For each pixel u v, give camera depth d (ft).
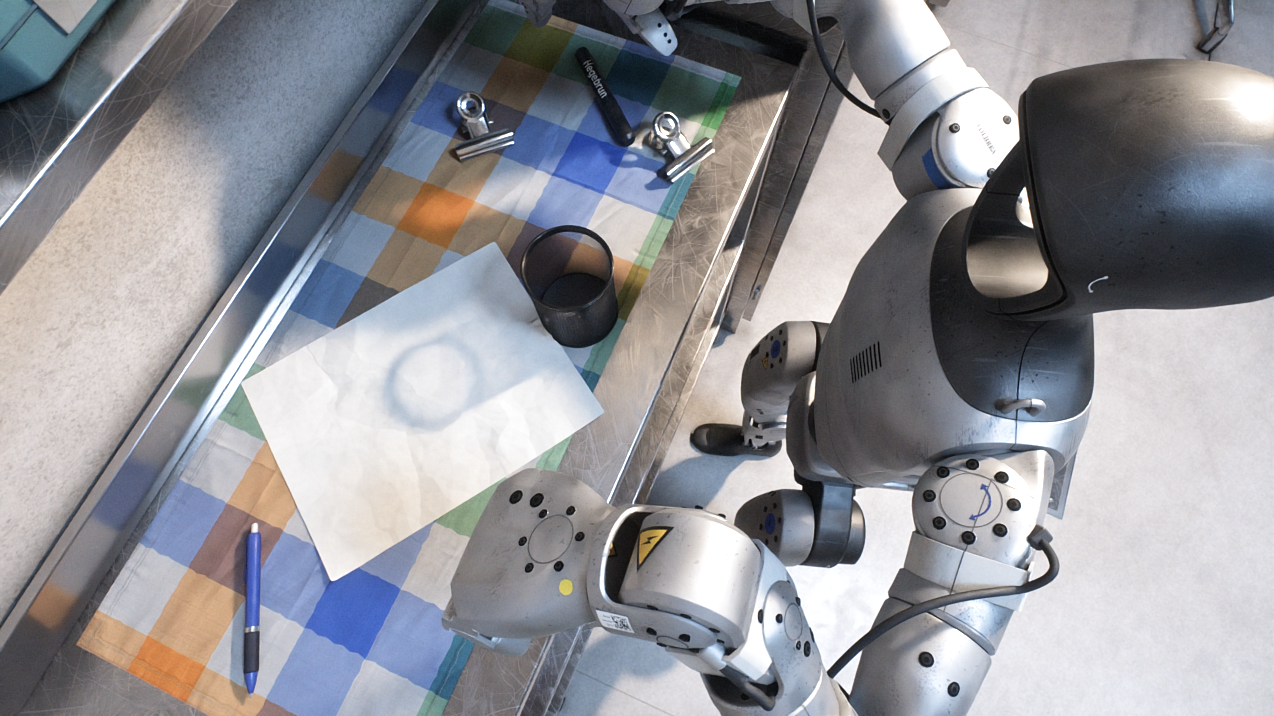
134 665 1.799
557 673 2.928
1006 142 1.543
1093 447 5.044
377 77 2.215
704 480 4.957
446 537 1.915
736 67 2.475
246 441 2.004
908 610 1.180
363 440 2.005
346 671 1.798
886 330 1.552
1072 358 1.329
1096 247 0.877
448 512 1.938
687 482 4.952
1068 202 0.880
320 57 2.002
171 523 1.924
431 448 1.998
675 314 2.149
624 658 4.558
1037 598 4.688
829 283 5.486
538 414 2.033
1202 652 4.569
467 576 1.081
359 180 2.302
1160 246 0.853
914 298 1.492
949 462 1.373
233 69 1.730
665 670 4.534
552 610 1.002
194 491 1.955
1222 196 0.816
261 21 1.753
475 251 2.214
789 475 4.971
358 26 2.103
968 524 1.281
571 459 1.996
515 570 1.042
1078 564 4.764
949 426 1.380
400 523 1.925
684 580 0.889
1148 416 5.124
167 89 1.576
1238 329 5.364
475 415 2.031
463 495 1.953
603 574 0.955
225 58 1.694
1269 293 0.920
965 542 1.266
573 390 2.058
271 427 2.017
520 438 2.009
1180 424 5.104
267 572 1.881
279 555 1.897
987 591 1.195
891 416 1.510
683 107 2.408
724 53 2.496
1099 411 5.137
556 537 1.049
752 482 4.953
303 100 2.005
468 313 2.140
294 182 2.104
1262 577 4.732
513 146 2.351
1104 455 5.024
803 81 2.628
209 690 1.780
